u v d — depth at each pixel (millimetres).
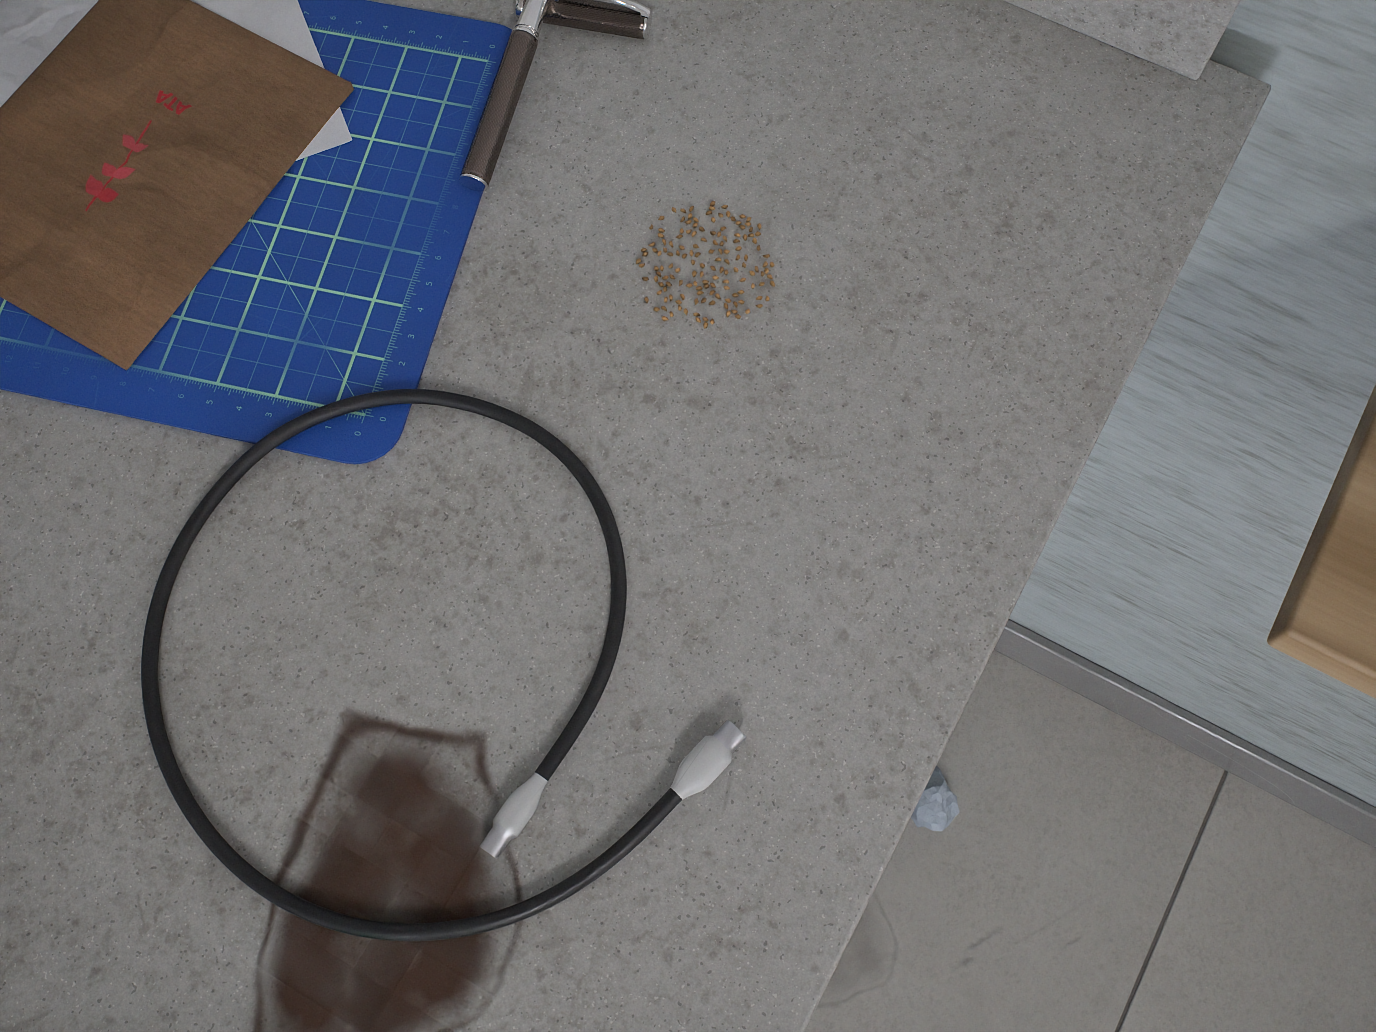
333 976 447
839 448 511
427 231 546
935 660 481
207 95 569
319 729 477
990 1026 1315
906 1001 1325
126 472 514
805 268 539
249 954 451
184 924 455
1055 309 530
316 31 583
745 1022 439
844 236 544
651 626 488
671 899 454
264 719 479
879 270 538
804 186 553
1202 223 542
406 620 491
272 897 451
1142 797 1390
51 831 467
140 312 534
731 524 501
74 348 531
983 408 515
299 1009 444
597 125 566
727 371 523
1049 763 1404
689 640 486
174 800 469
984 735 1416
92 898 458
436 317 532
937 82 569
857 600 489
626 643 486
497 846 452
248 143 560
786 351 526
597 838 461
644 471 509
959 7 583
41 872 462
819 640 484
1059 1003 1321
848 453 510
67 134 564
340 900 456
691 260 540
